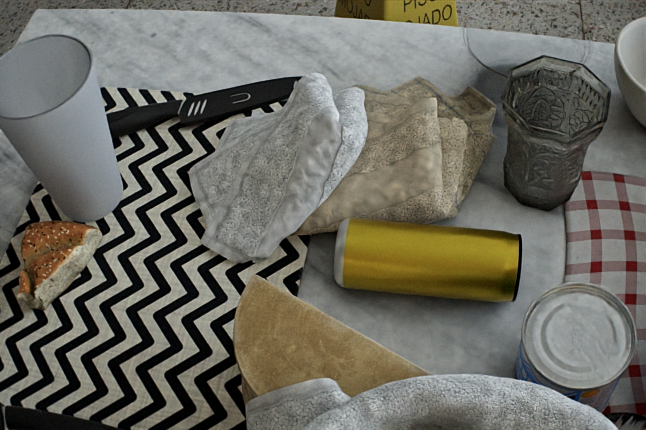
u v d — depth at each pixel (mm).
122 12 807
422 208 573
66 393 544
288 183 588
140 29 787
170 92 720
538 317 480
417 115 592
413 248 547
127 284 598
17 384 549
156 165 668
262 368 466
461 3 1928
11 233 640
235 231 605
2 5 2068
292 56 745
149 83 737
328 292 589
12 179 676
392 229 557
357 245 552
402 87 685
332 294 588
